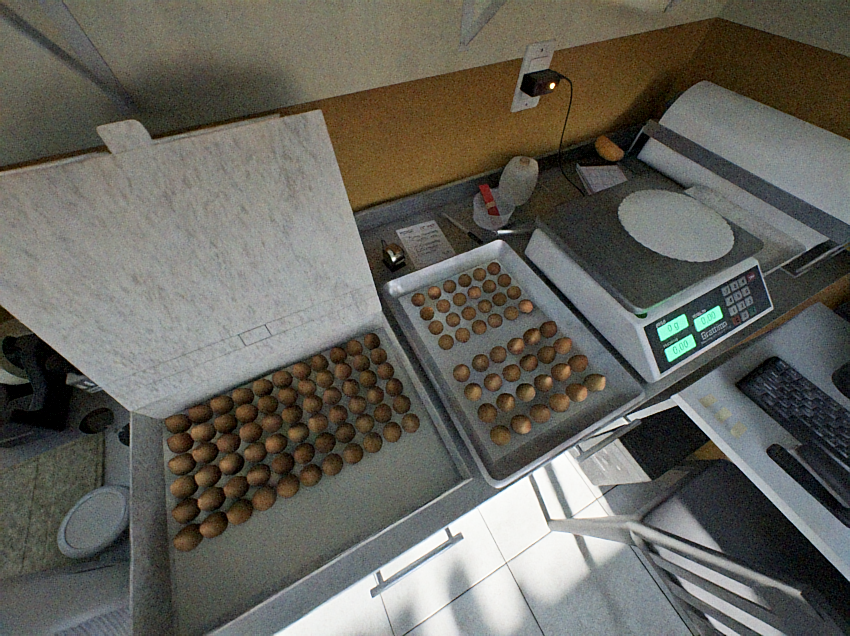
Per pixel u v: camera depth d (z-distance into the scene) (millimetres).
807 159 597
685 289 489
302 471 411
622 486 1208
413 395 505
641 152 840
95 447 459
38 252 313
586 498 1185
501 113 682
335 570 386
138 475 396
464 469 400
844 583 717
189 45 389
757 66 722
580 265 528
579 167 832
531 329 536
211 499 397
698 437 967
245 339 450
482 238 711
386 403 497
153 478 418
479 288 594
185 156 325
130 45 367
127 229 334
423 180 728
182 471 423
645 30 685
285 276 430
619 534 841
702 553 548
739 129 663
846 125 645
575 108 770
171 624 355
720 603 700
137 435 422
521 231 704
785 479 549
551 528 1117
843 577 722
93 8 336
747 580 469
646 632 984
